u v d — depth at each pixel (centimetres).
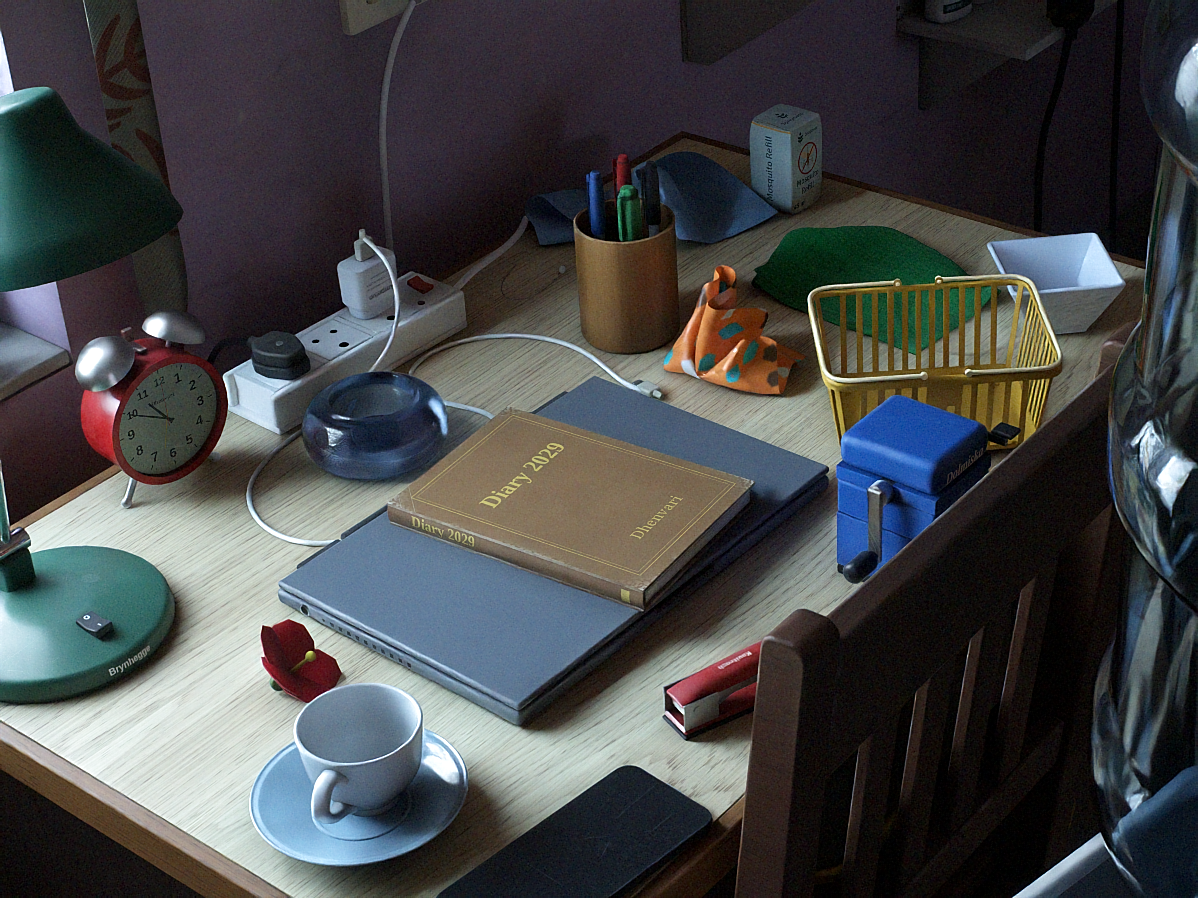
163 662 146.0
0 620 146.9
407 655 142.9
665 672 141.8
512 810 131.8
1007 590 130.1
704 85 226.0
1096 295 170.4
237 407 171.7
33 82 160.8
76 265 120.2
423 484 154.9
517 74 202.6
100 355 155.3
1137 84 305.9
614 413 164.6
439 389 173.2
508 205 207.4
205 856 130.0
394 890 126.7
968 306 178.2
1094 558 142.7
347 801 128.7
